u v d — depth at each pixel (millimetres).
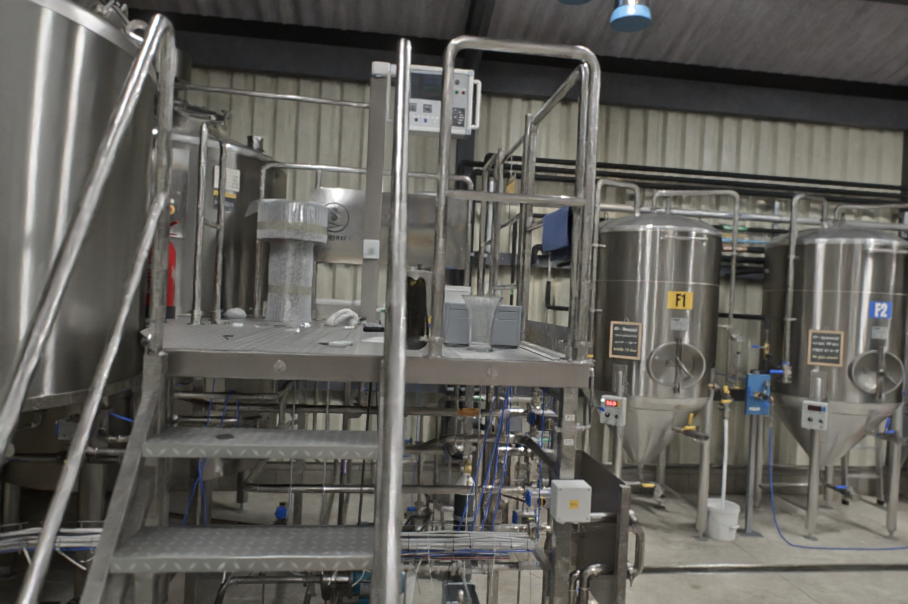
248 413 4074
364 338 2614
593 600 2647
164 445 1614
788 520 5446
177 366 1806
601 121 6066
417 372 1896
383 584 966
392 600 954
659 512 5498
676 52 5902
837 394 4929
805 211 6351
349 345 2190
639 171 6125
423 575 4040
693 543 4809
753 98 6100
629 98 5938
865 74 6235
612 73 5912
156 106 3755
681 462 6234
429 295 2841
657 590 3983
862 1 5331
